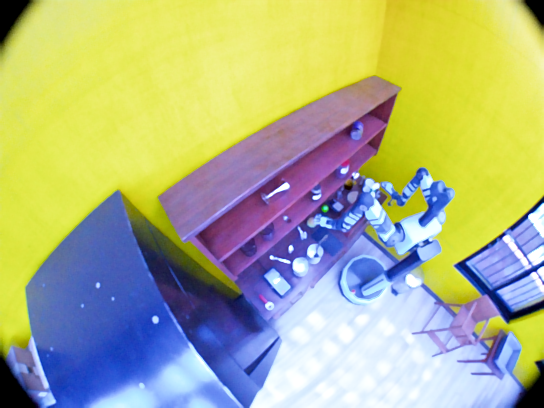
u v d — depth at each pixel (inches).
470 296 52.32
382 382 55.50
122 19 9.55
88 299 11.94
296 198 36.34
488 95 23.49
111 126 15.60
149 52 13.77
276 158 26.57
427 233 38.02
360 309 75.96
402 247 41.22
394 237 39.48
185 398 8.42
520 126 19.56
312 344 69.62
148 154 20.90
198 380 9.34
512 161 24.97
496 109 23.42
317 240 57.66
